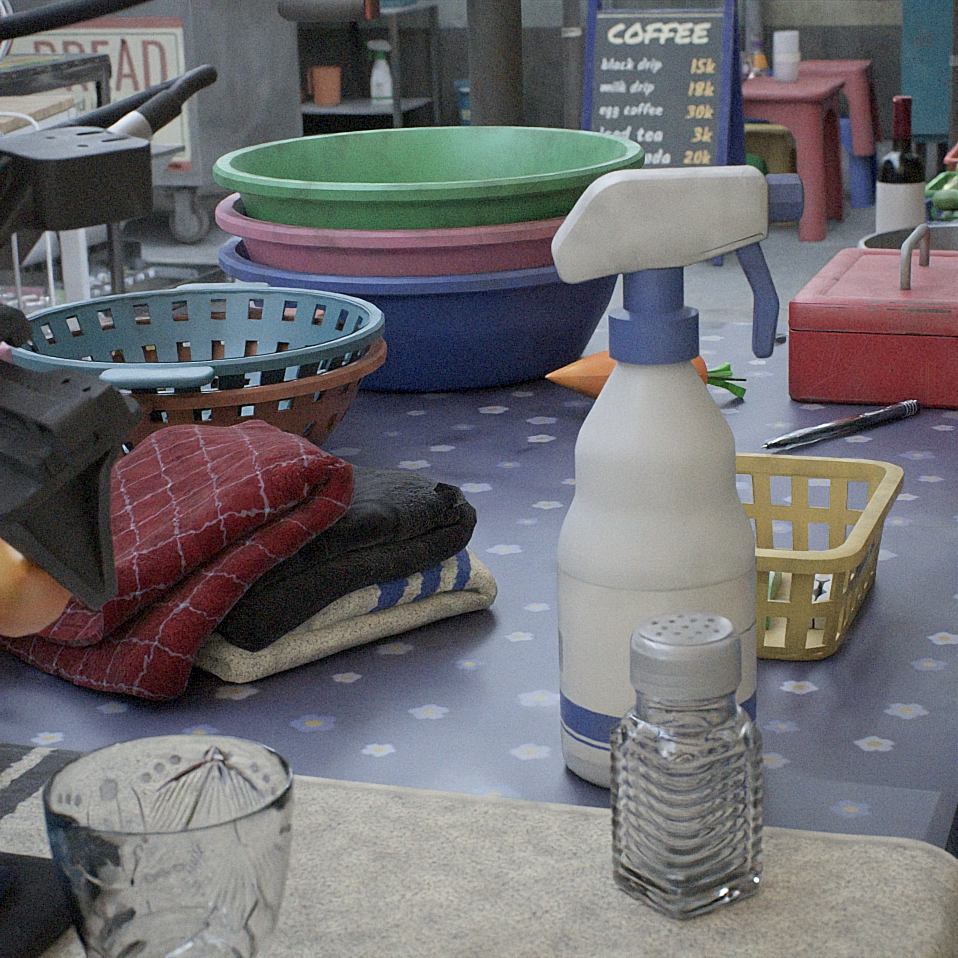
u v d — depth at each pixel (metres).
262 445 1.076
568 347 1.599
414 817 0.882
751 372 1.602
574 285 1.559
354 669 1.054
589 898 0.810
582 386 1.485
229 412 1.264
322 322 1.419
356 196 1.489
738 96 6.201
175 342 1.445
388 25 8.943
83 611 1.048
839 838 0.850
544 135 1.736
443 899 0.813
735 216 0.866
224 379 1.257
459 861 0.843
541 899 0.810
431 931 0.789
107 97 4.083
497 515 1.285
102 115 0.820
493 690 1.022
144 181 0.777
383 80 8.711
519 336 1.552
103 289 5.079
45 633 1.050
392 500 1.084
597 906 0.804
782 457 1.178
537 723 0.982
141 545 1.025
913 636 1.072
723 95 6.067
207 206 7.410
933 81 6.782
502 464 1.389
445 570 1.106
